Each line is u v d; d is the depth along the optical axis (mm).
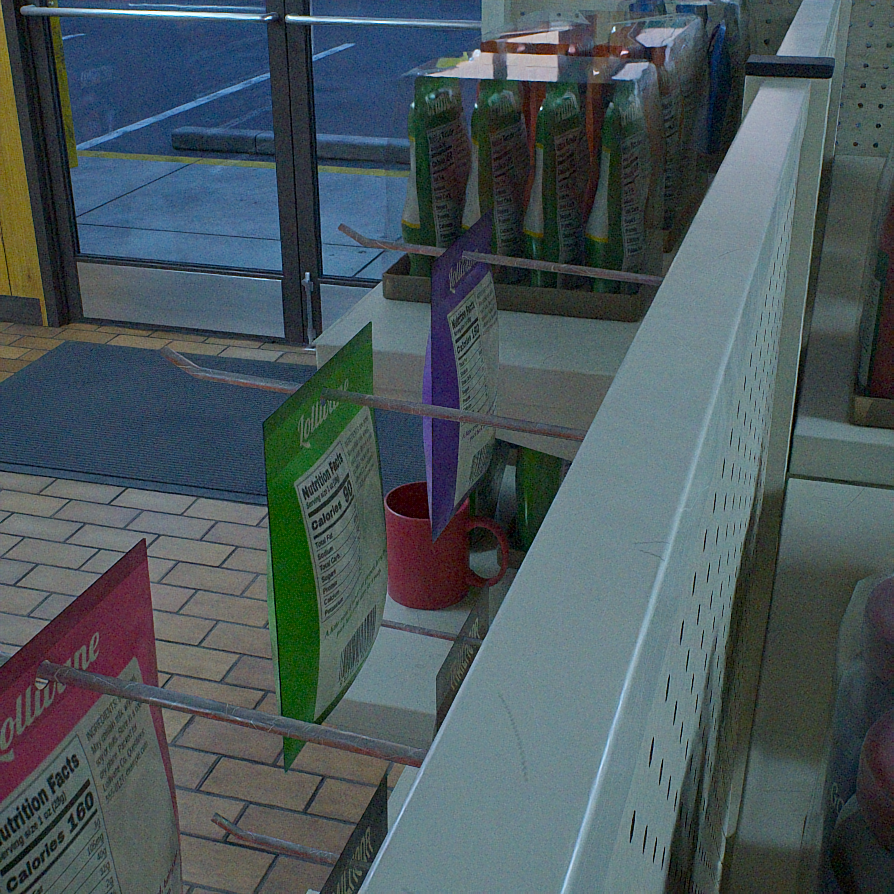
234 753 2346
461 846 182
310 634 565
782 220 650
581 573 249
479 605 905
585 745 202
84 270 4361
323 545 560
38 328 4423
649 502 276
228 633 2703
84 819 392
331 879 661
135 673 427
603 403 326
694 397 328
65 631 389
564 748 201
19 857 364
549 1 1748
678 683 345
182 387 3912
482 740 203
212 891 2037
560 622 234
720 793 766
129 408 3768
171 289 4291
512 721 208
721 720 652
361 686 1111
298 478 545
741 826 575
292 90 3883
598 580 247
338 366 584
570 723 207
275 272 4164
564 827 185
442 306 730
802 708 653
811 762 615
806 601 745
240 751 2351
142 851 424
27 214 4281
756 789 597
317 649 572
